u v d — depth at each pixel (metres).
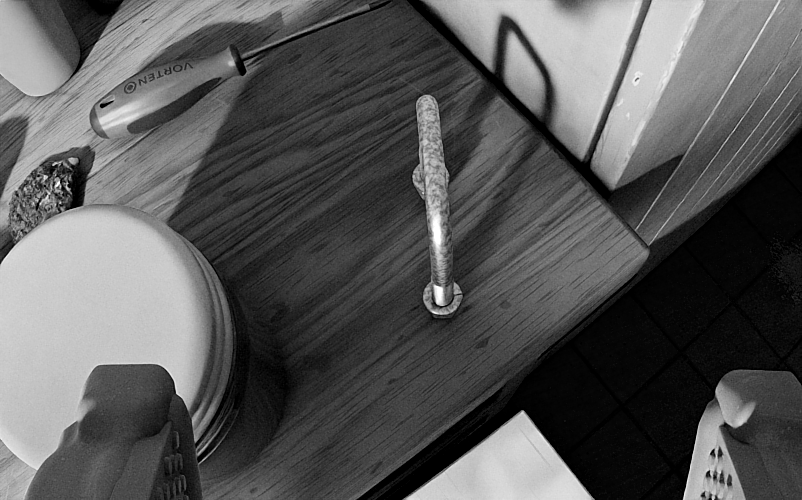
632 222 0.494
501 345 0.312
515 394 1.187
